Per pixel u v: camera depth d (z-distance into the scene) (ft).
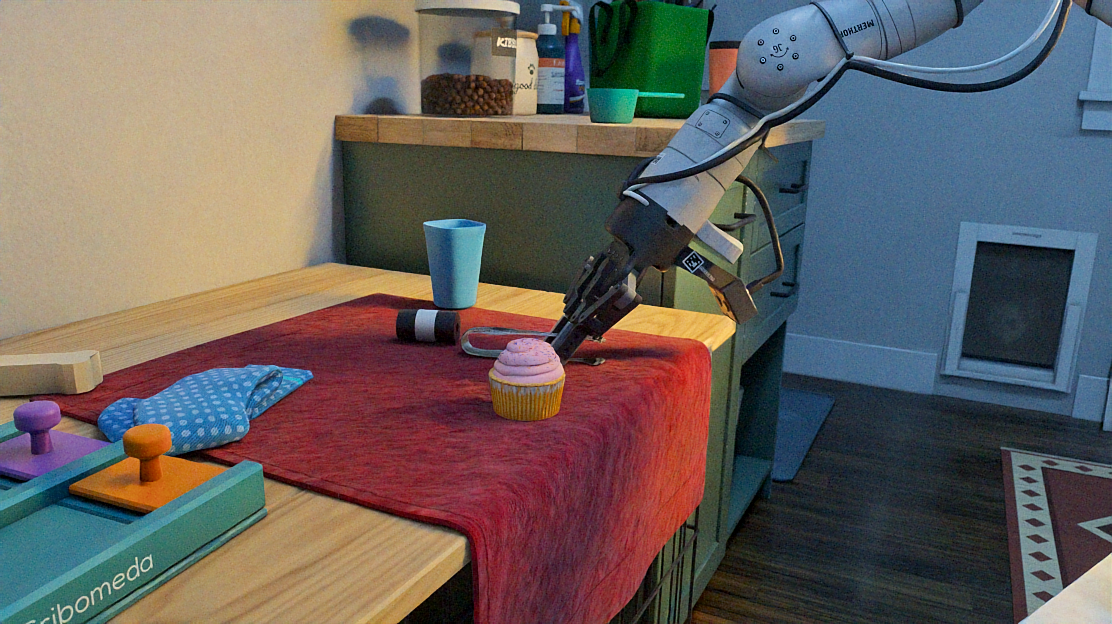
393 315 3.196
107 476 1.615
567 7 5.243
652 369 2.617
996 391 8.960
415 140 4.005
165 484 1.591
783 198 5.486
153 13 3.204
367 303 3.368
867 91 8.914
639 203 2.521
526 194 3.843
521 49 4.712
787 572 5.671
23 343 2.778
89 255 3.105
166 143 3.341
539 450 2.001
